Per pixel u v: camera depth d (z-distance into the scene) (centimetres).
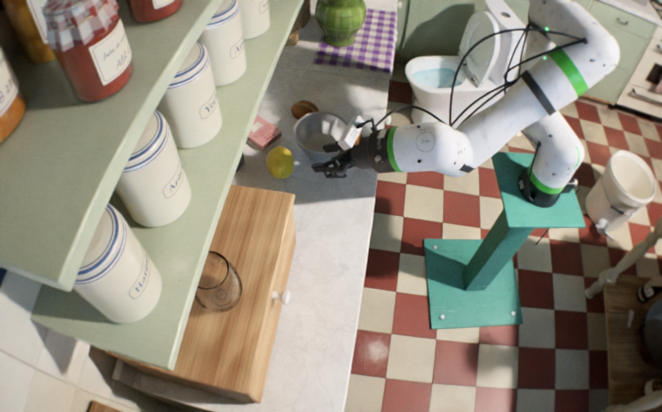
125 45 37.4
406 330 183.7
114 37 35.0
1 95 32.8
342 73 144.5
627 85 242.0
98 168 34.3
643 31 204.6
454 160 90.3
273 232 85.1
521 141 247.1
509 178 134.8
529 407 163.0
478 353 177.9
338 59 148.3
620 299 169.8
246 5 82.5
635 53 219.7
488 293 192.2
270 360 92.4
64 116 37.8
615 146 250.8
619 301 169.3
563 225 125.5
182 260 61.5
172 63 42.6
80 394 68.8
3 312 47.8
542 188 123.7
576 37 78.5
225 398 86.9
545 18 89.0
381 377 172.1
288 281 103.1
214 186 68.8
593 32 77.8
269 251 82.9
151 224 62.8
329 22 140.2
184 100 63.4
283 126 130.0
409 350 178.7
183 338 72.5
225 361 70.8
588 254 205.6
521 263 202.4
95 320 55.3
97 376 75.7
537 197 127.1
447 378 171.7
